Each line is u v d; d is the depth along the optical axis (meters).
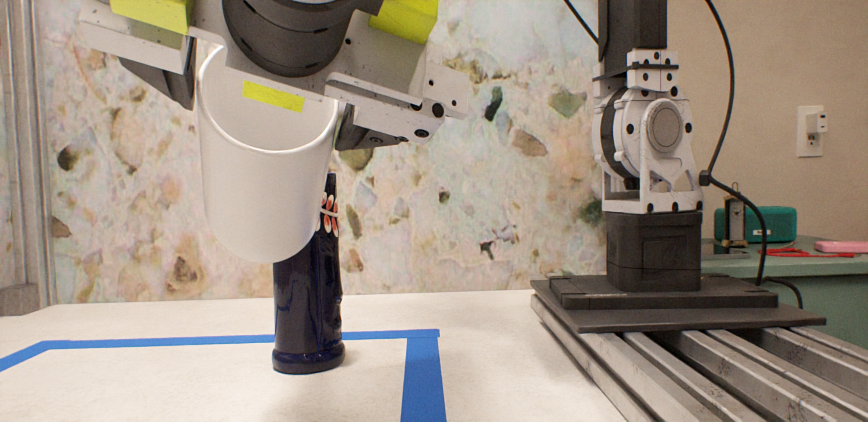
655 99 0.563
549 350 0.611
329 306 0.570
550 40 0.921
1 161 0.876
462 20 0.919
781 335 0.475
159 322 0.795
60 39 0.918
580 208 0.938
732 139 1.530
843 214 1.544
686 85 1.520
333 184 0.578
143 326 0.775
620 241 0.580
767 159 1.534
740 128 1.528
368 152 0.931
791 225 1.358
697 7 1.508
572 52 0.923
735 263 1.098
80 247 0.938
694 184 0.572
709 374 0.462
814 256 1.144
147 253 0.940
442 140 0.930
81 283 0.942
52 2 0.914
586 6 0.918
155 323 0.790
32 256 0.899
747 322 0.497
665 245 0.566
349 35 0.262
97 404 0.498
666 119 0.556
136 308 0.893
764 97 1.524
